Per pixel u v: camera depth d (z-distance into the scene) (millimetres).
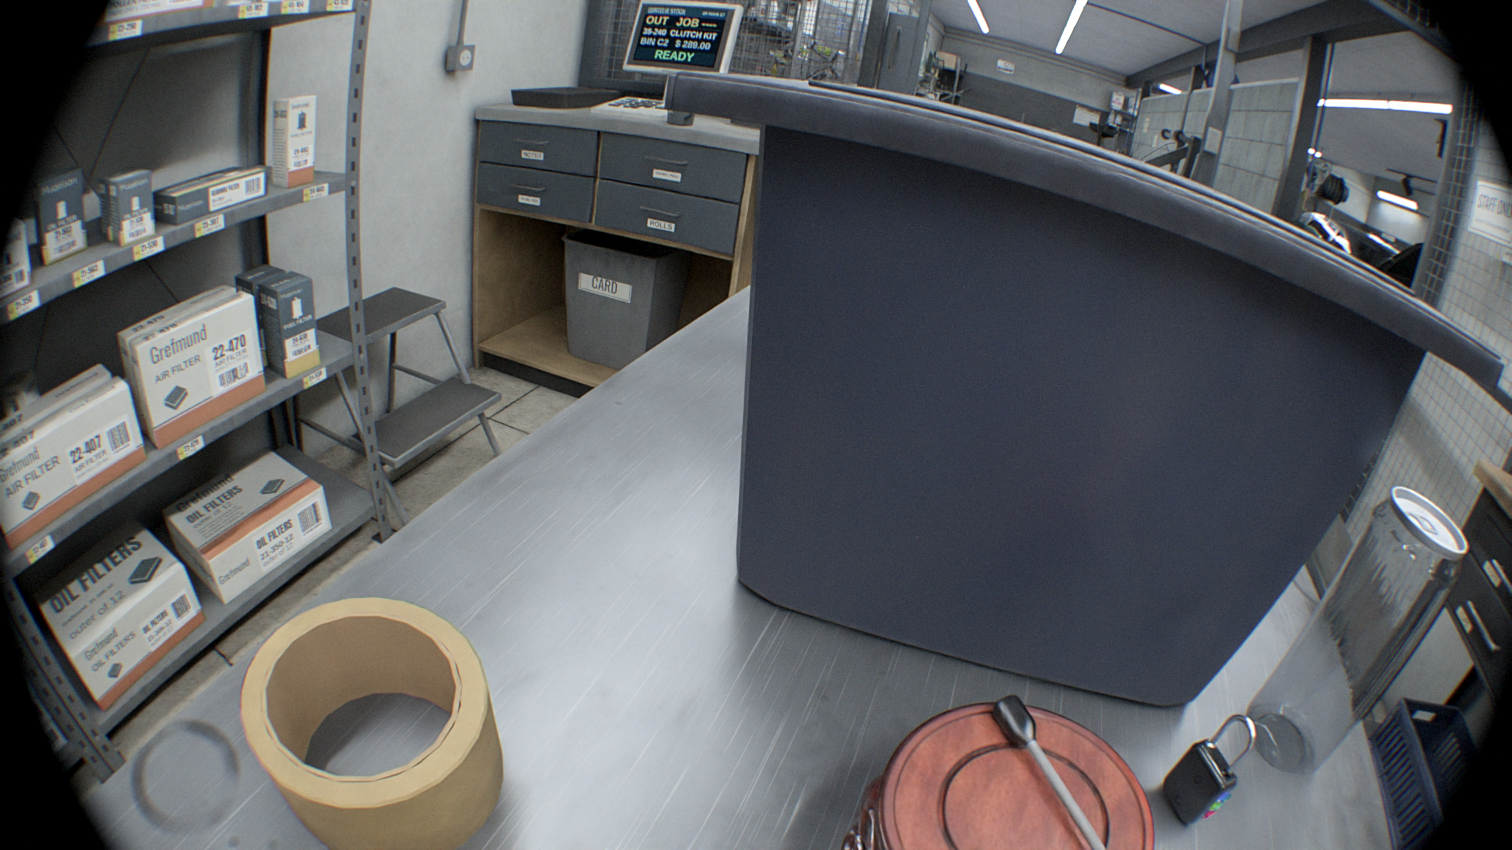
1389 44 2227
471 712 213
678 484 439
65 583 816
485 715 214
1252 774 270
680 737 276
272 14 803
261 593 1188
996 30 9143
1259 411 226
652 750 267
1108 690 315
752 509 333
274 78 1232
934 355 262
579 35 2341
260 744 172
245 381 1071
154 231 767
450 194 2051
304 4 857
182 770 185
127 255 714
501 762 240
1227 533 254
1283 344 211
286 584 1364
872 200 240
